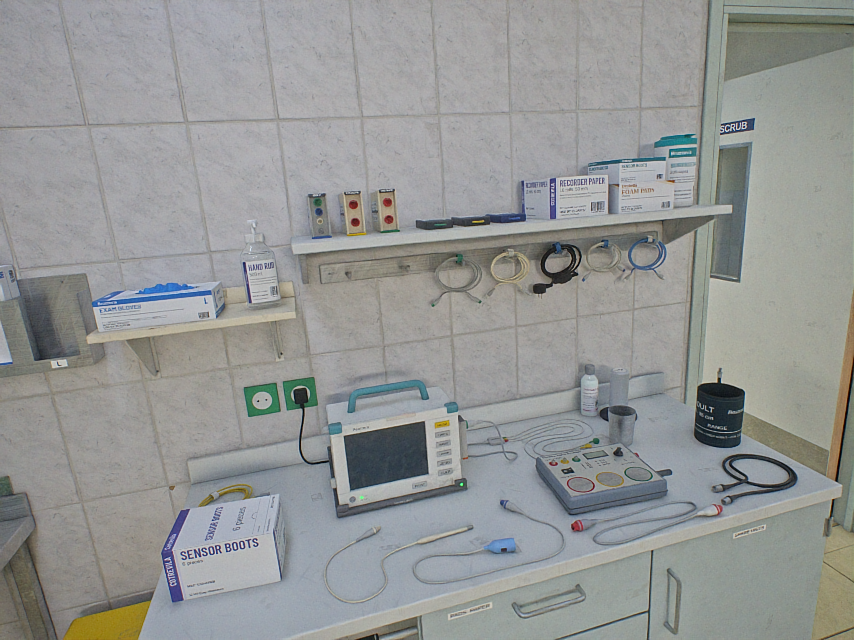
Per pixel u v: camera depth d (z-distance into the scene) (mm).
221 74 1152
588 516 1093
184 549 914
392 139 1286
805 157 2183
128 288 1199
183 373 1277
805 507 1148
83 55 1076
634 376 1660
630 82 1425
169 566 916
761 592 1173
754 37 2567
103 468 1275
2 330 1088
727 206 1325
